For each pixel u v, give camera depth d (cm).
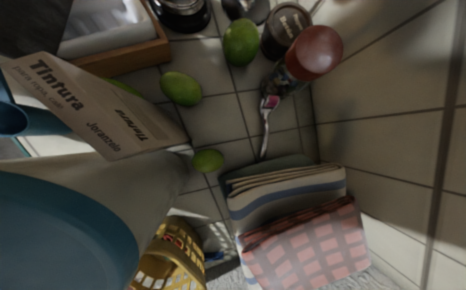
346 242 11.2
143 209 6.4
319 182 11.8
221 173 17.3
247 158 17.6
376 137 11.6
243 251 8.8
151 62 12.4
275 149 18.1
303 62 8.8
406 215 11.5
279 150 18.3
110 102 5.6
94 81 5.5
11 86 11.6
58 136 13.1
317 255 11.2
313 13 13.3
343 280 16.0
